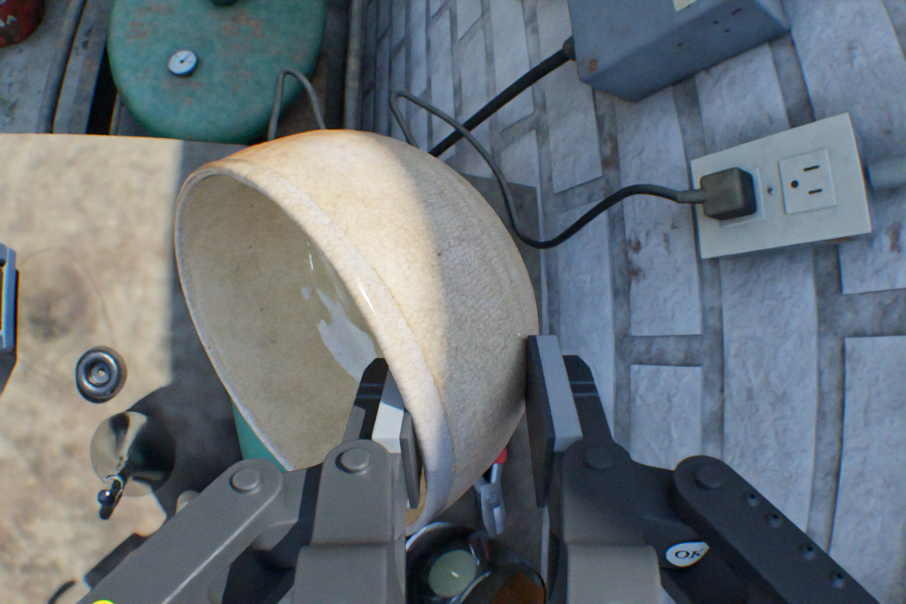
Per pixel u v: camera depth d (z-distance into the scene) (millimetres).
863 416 219
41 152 270
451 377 95
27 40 854
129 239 302
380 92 981
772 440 275
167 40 589
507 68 559
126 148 302
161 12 582
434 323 93
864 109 212
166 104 597
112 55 565
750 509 62
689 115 340
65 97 917
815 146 220
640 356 392
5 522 239
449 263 98
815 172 221
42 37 875
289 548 76
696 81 328
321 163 100
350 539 64
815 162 220
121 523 283
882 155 206
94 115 653
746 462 291
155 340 308
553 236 496
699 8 246
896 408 200
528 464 453
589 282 443
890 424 202
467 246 103
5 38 790
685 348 351
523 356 116
